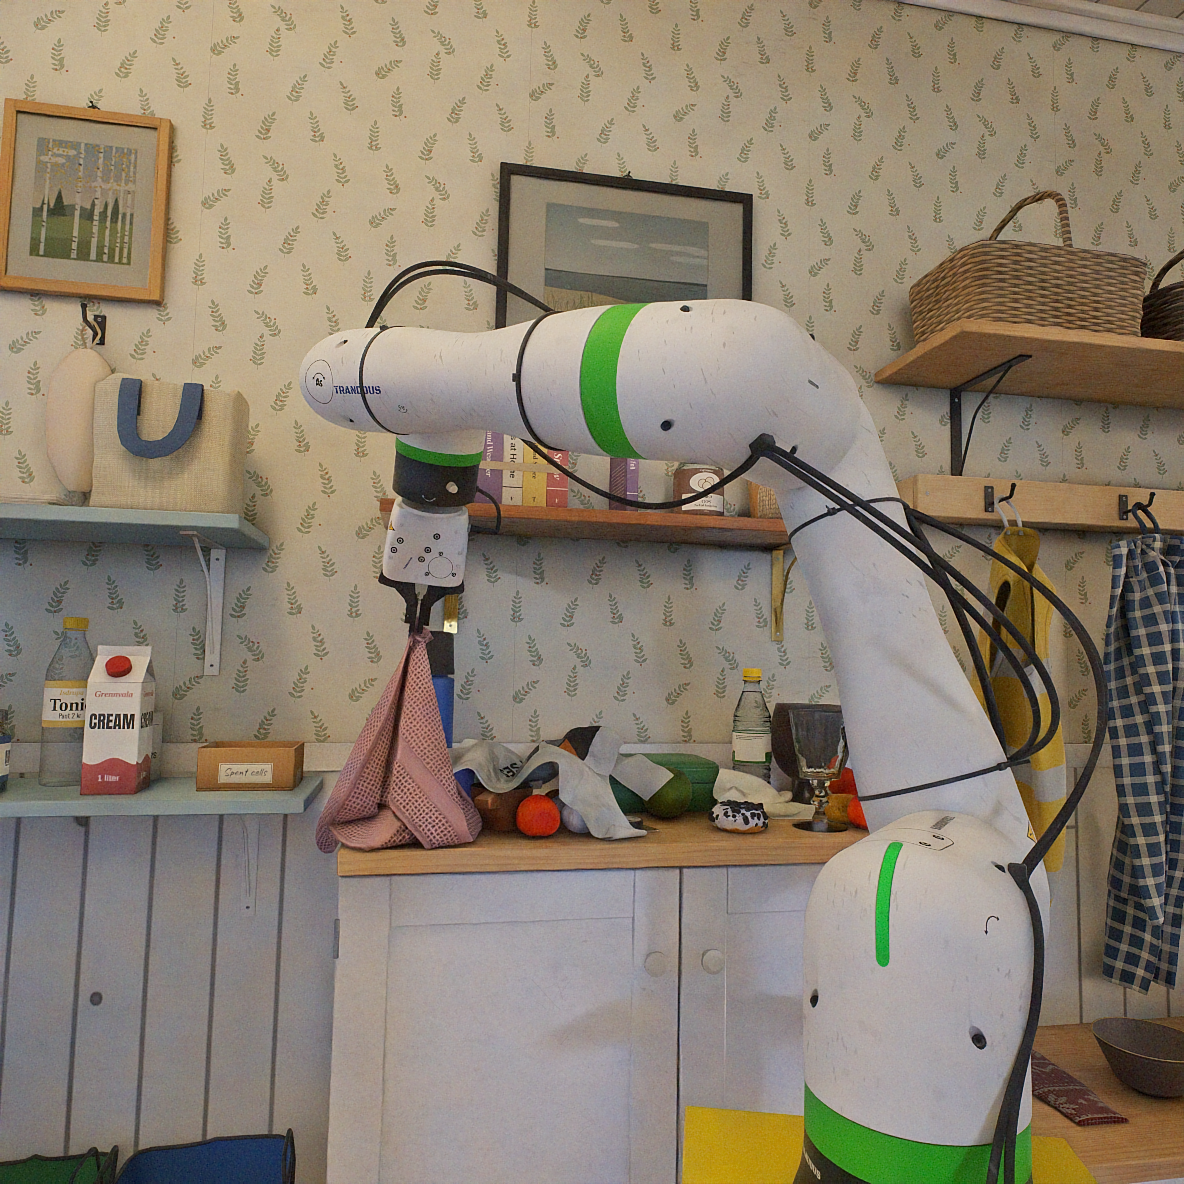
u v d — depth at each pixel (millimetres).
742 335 598
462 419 790
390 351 807
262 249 1419
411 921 1027
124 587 1340
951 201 1678
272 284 1418
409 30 1495
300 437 1408
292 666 1379
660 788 1215
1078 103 1752
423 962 1031
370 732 1114
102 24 1397
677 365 618
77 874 1298
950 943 493
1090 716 1651
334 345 855
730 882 1105
